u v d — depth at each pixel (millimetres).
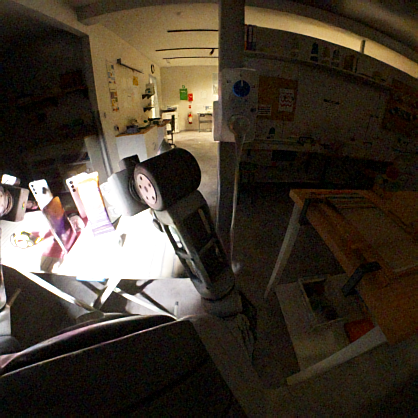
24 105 1830
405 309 293
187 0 1304
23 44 1440
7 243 472
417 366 643
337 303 940
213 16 1899
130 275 426
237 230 1924
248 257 1611
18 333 846
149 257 470
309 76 1890
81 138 2115
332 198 670
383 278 352
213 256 283
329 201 654
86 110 2238
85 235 532
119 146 2805
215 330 108
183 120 6782
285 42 1650
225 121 301
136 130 2744
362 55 1653
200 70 5714
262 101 2082
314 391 708
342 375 748
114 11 1273
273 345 971
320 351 768
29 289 1170
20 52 1493
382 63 1676
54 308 1079
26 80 1760
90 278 458
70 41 1616
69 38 1588
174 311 1163
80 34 1436
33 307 1045
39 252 453
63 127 2139
